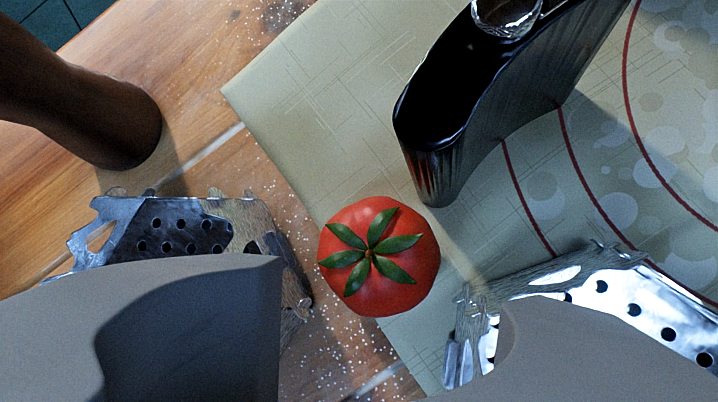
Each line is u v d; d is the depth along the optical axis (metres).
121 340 0.062
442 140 0.145
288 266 0.268
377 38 0.284
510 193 0.251
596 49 0.187
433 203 0.244
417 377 0.249
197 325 0.082
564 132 0.249
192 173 0.303
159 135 0.312
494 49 0.145
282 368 0.269
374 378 0.256
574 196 0.243
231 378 0.093
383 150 0.273
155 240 0.283
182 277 0.078
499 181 0.253
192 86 0.314
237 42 0.310
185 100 0.314
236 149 0.298
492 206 0.252
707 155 0.230
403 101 0.150
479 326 0.195
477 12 0.136
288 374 0.267
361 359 0.258
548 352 0.057
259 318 0.099
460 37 0.148
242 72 0.304
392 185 0.268
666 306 0.209
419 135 0.147
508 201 0.251
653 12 0.246
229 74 0.308
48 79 0.231
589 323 0.077
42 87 0.228
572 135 0.247
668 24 0.243
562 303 0.094
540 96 0.215
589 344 0.063
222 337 0.089
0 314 0.059
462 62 0.147
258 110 0.297
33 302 0.063
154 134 0.305
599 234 0.237
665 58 0.241
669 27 0.243
